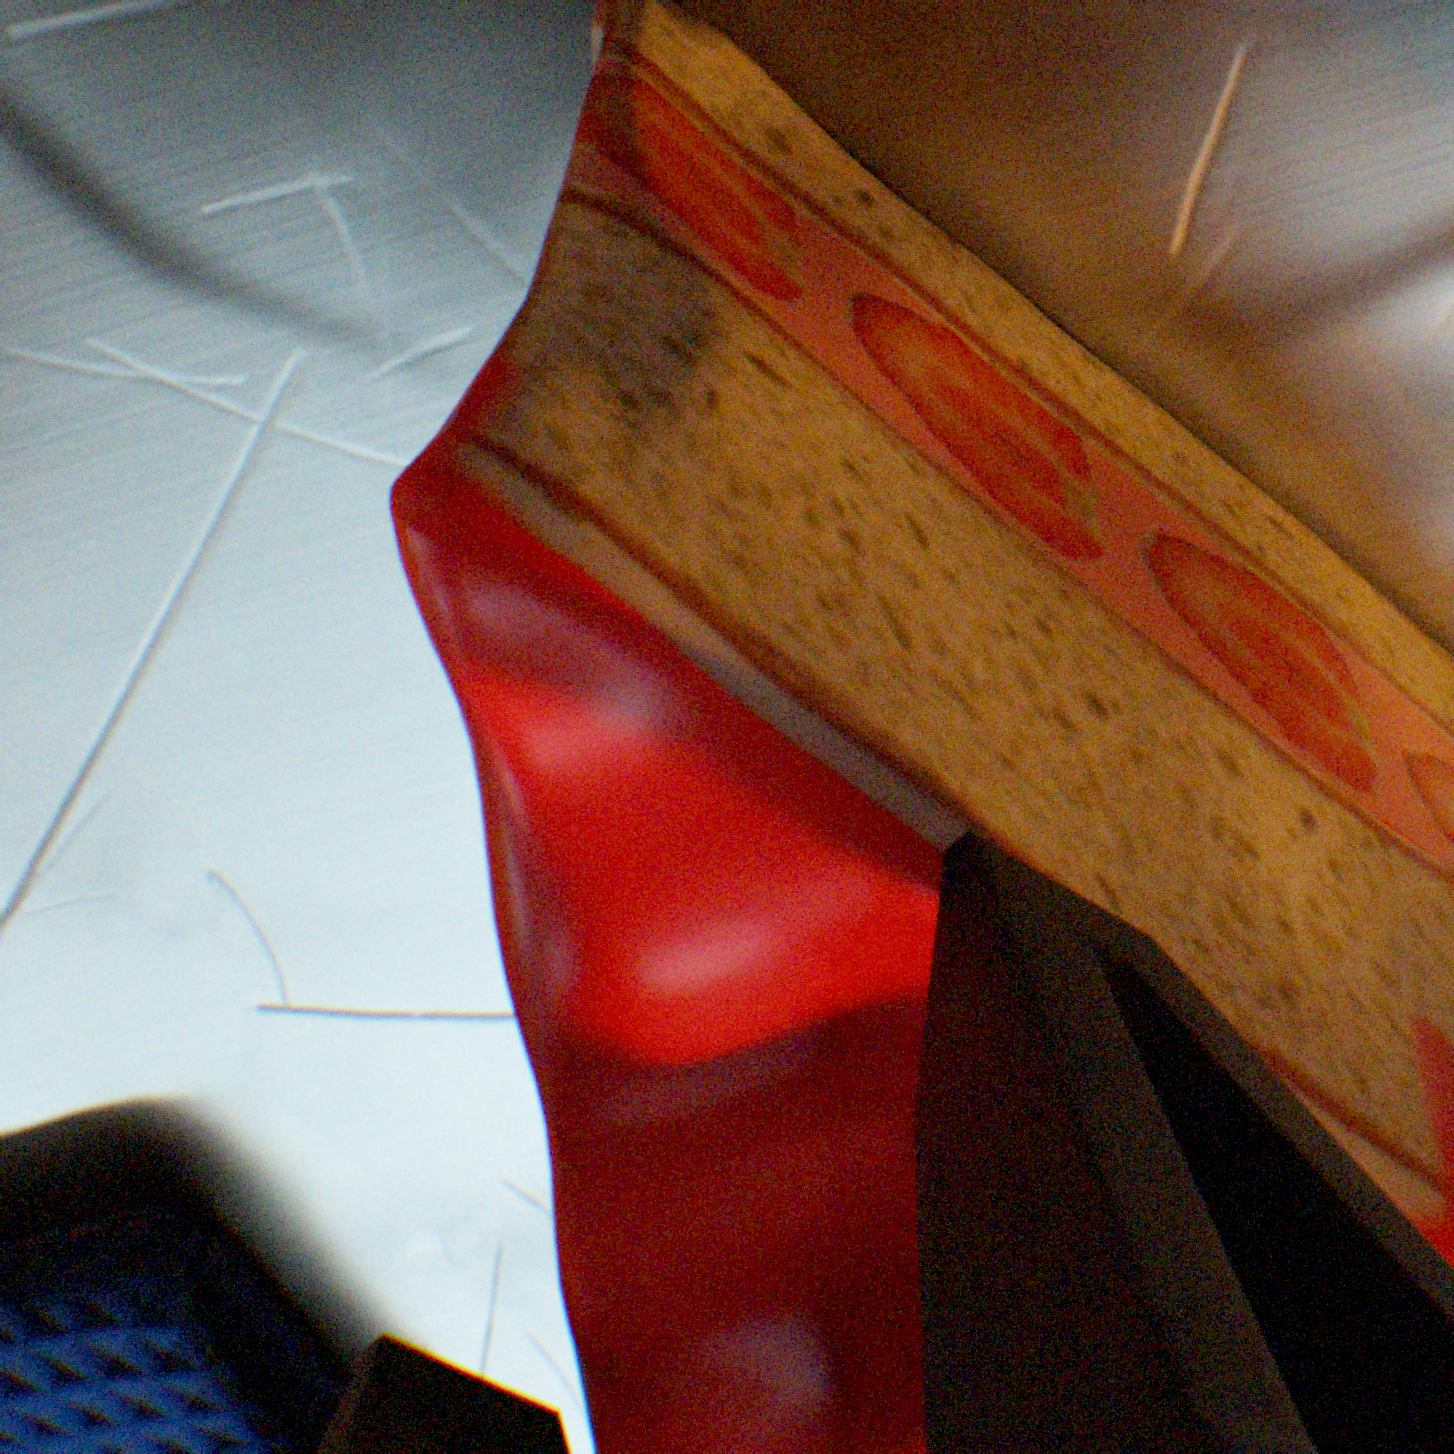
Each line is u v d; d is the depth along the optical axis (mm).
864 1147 106
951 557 123
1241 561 154
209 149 153
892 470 125
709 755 99
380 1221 185
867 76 155
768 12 153
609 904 100
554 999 103
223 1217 184
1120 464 150
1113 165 160
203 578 164
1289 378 167
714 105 144
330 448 161
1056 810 113
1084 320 164
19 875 171
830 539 115
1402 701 159
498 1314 190
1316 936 124
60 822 169
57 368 157
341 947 175
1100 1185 76
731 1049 105
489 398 101
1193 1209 79
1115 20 156
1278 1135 93
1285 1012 114
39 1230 183
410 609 166
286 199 155
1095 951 99
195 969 175
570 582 95
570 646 95
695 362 116
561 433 103
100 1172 181
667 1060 105
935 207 160
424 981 177
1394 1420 86
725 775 100
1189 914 115
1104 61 157
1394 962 129
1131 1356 68
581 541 97
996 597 124
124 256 155
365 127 154
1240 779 130
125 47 150
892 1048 106
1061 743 118
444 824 172
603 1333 107
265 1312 184
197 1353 175
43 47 149
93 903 172
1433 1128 116
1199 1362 68
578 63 153
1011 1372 72
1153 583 141
